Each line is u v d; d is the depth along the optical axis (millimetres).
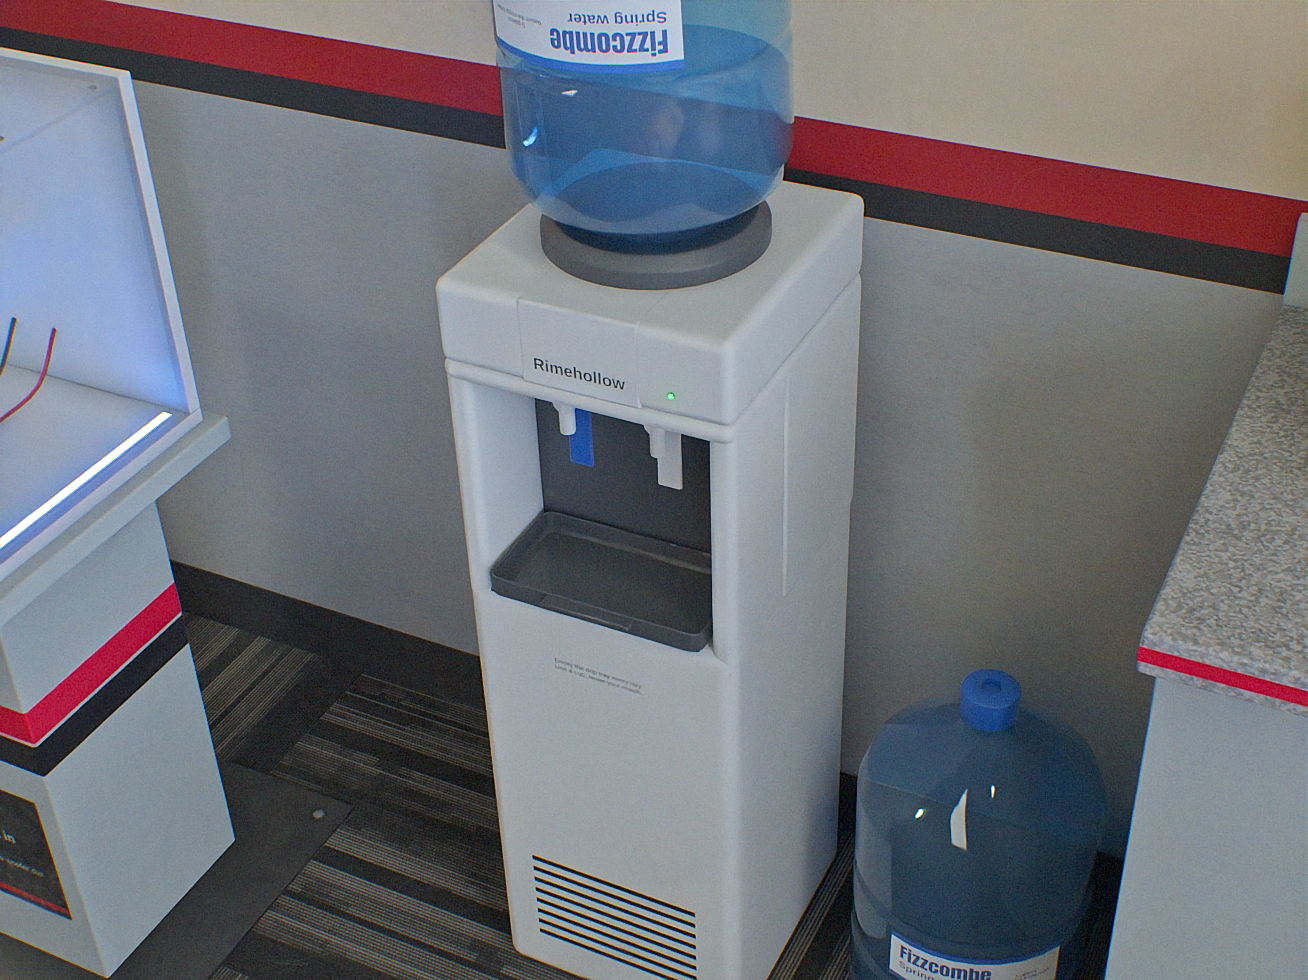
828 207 1779
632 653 1835
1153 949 1535
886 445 2039
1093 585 2012
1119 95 1695
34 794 2064
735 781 1881
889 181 1855
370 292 2278
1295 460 1502
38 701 1992
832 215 1764
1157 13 1637
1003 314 1878
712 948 2039
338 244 2258
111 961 2229
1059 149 1751
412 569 2531
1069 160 1753
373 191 2184
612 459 1873
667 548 1898
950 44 1744
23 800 2082
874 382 1999
